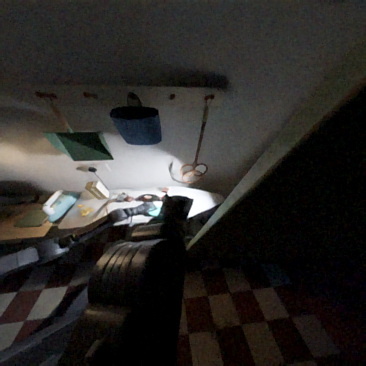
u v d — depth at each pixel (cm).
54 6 32.5
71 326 60.4
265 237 26.8
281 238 27.2
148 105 52.8
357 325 89.1
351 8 37.3
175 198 24.3
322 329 87.4
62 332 55.3
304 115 6.0
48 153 71.1
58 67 42.1
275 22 38.3
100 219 52.7
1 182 88.1
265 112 62.5
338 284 108.0
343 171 7.9
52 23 34.6
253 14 36.6
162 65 44.1
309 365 75.8
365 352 80.0
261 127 69.7
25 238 76.8
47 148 68.3
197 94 51.0
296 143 6.4
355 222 16.5
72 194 85.2
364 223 16.7
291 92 55.8
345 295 102.2
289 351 79.8
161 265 9.8
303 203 12.1
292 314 93.0
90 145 64.0
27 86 44.0
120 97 49.4
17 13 32.8
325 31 40.9
